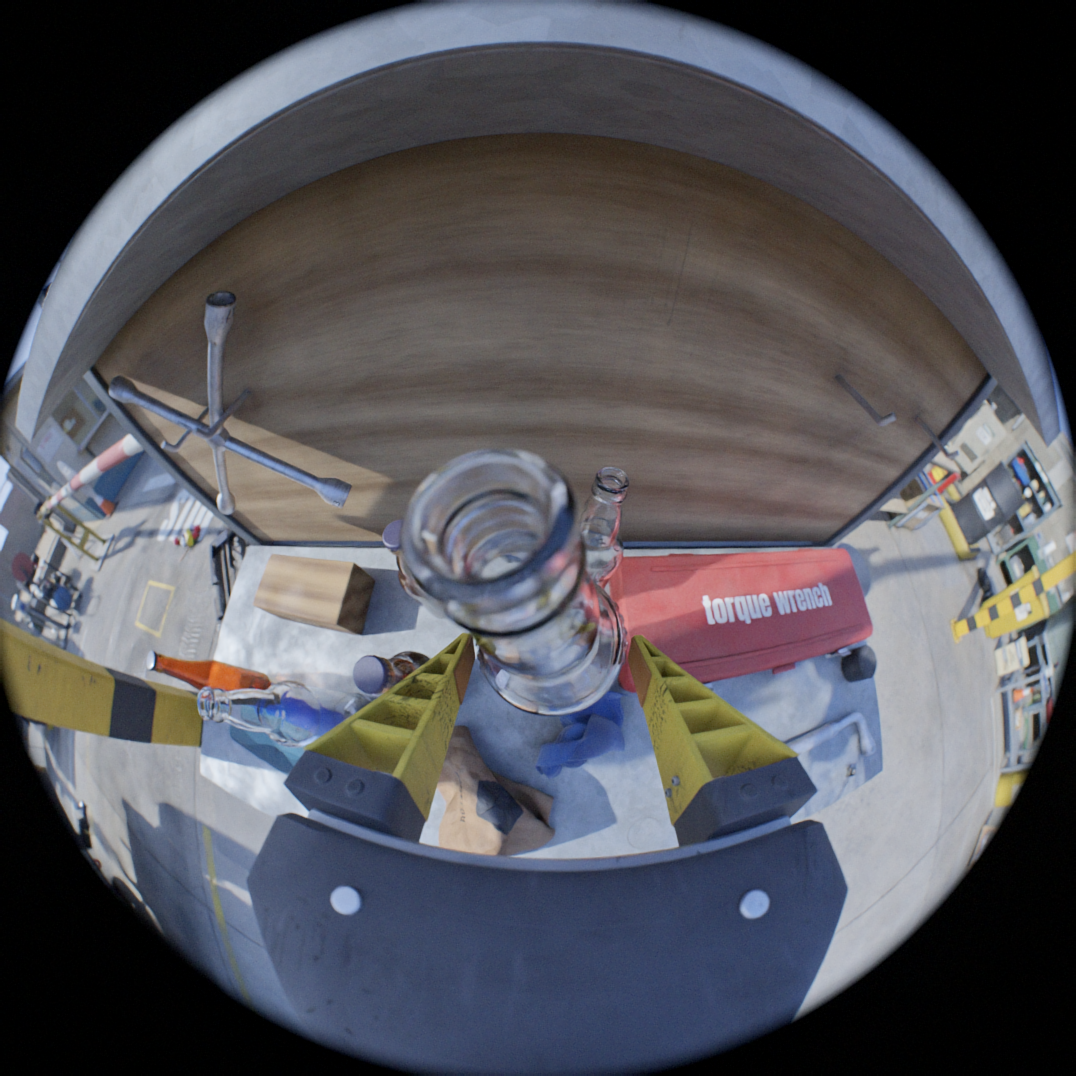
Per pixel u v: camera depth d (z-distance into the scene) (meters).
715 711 0.078
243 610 0.444
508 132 0.077
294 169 0.051
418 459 0.340
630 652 0.125
